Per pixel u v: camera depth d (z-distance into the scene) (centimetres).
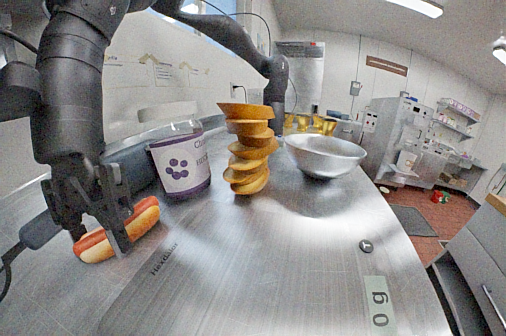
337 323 6.8
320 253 12.2
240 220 15.7
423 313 6.4
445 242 92.8
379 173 178.2
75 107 5.1
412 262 11.3
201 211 16.6
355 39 149.1
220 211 16.9
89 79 5.6
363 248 12.0
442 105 144.2
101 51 5.8
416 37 89.1
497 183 93.3
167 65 33.9
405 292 8.7
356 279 9.6
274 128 52.8
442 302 34.5
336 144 33.8
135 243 12.8
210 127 66.8
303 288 9.4
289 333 6.6
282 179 27.9
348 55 169.2
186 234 13.3
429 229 113.1
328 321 7.0
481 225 23.2
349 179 29.0
